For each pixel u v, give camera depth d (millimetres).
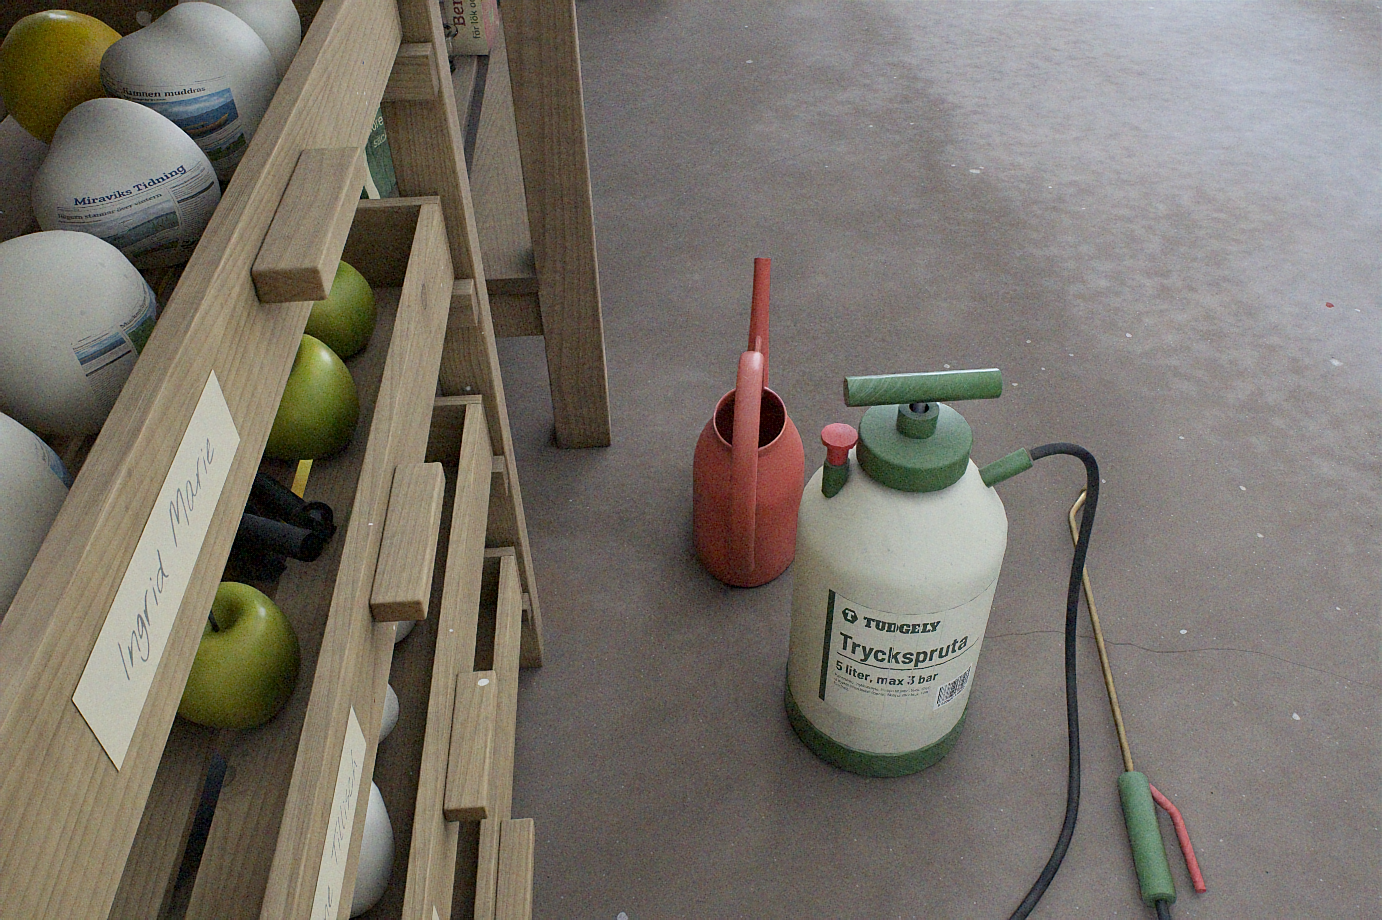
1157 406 1473
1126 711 1104
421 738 727
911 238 1815
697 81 2318
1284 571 1245
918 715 987
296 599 581
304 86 475
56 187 428
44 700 242
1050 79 2302
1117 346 1578
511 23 1058
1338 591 1221
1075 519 1312
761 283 1338
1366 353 1557
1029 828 1009
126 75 494
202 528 334
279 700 509
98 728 264
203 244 374
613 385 1523
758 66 2375
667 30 2544
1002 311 1649
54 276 371
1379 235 1803
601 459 1406
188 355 333
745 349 1584
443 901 617
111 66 498
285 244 403
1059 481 1363
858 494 884
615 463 1399
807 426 1450
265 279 392
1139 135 2096
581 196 1185
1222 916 944
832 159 2036
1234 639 1172
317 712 445
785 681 1109
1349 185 1935
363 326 727
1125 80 2294
